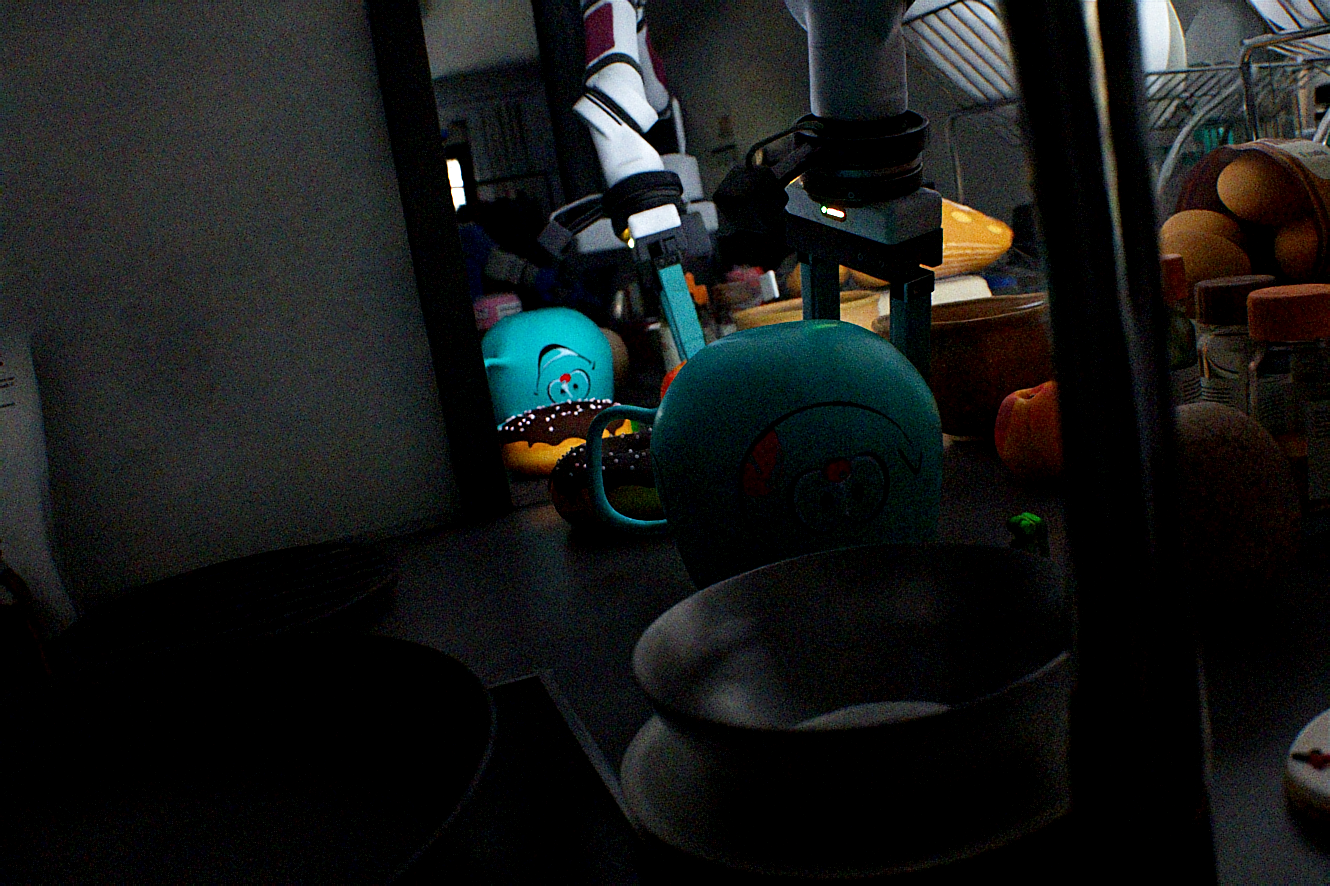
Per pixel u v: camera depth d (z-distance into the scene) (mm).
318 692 352
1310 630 331
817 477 412
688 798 280
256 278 645
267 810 313
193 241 629
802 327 449
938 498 454
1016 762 244
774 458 412
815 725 319
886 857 234
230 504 657
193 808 320
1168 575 167
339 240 658
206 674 364
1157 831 173
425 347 685
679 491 439
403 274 674
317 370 664
